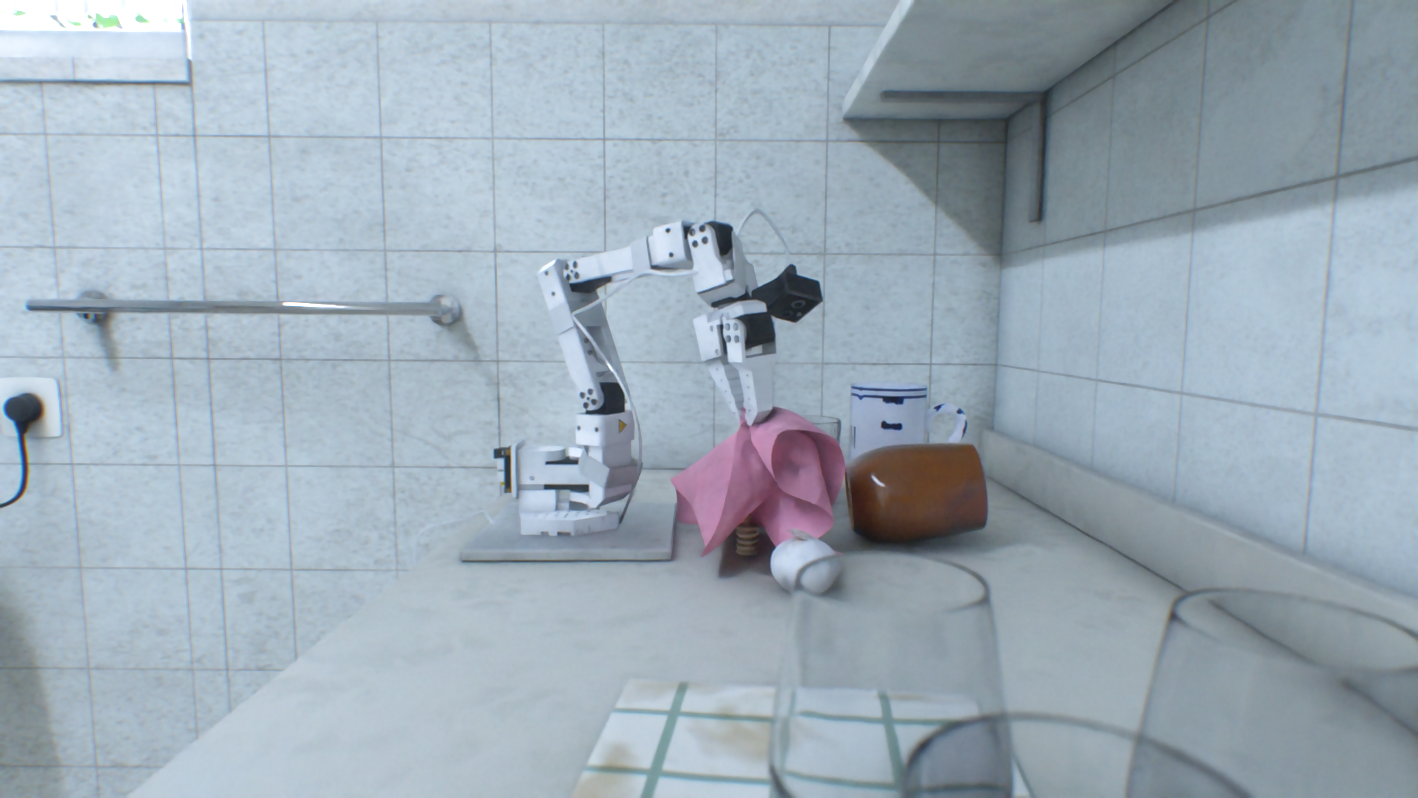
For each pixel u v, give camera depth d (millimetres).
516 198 1077
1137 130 734
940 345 1098
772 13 1060
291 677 460
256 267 1087
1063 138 893
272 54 1057
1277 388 548
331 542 1127
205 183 1075
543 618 554
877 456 729
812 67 1059
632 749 378
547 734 399
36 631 1140
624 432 746
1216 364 615
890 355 1099
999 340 1092
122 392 1104
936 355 1099
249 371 1101
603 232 1082
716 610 571
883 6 1059
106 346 1098
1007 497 947
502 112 1065
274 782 356
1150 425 708
